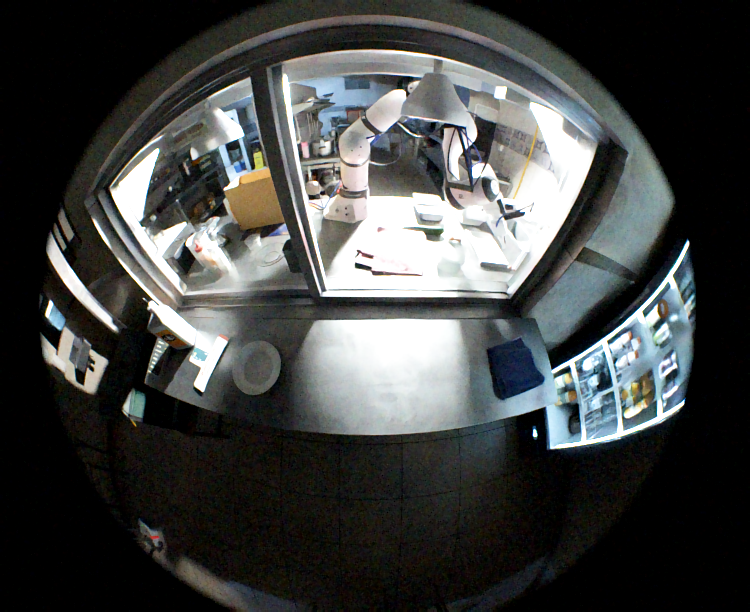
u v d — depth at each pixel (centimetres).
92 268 23.1
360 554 64.1
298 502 86.9
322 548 65.9
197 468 87.2
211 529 55.3
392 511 85.0
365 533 75.3
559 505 55.2
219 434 97.3
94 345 74.0
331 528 77.0
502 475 90.0
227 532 58.9
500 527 63.4
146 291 41.3
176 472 78.4
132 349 51.8
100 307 70.4
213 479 85.6
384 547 67.8
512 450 99.3
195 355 47.9
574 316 53.7
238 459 99.2
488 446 104.4
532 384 39.0
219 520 64.2
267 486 91.1
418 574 48.3
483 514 74.6
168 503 53.7
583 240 26.3
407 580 45.0
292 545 64.6
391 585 42.3
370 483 97.0
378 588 40.4
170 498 58.7
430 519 79.2
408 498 90.0
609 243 22.7
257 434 111.6
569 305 47.3
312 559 58.4
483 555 49.3
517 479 85.1
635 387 25.0
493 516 71.5
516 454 96.9
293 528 74.1
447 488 91.5
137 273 36.1
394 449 109.5
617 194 11.9
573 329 64.4
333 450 109.3
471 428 113.3
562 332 66.5
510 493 79.8
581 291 40.2
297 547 64.1
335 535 73.7
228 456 99.1
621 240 19.9
